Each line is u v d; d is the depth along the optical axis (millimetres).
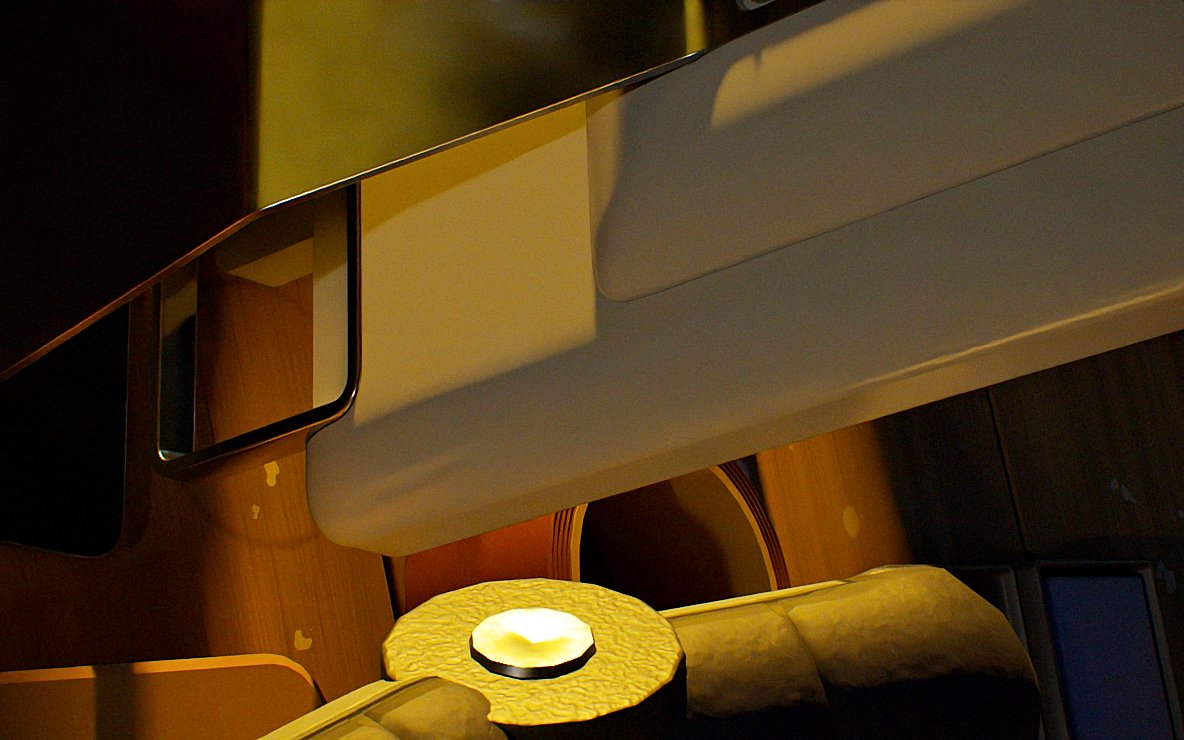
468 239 444
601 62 403
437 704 126
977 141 366
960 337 375
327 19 418
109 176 440
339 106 412
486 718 127
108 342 549
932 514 779
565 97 403
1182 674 868
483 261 440
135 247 430
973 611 140
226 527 565
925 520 775
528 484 433
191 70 430
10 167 462
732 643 135
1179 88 347
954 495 791
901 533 763
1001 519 807
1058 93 357
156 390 496
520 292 432
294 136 412
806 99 384
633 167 406
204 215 418
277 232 501
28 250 452
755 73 392
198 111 426
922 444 784
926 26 371
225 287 583
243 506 570
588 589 139
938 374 384
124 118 440
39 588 523
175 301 505
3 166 464
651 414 411
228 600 560
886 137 375
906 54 372
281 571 574
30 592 521
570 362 420
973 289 371
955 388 391
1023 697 140
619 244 408
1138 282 356
